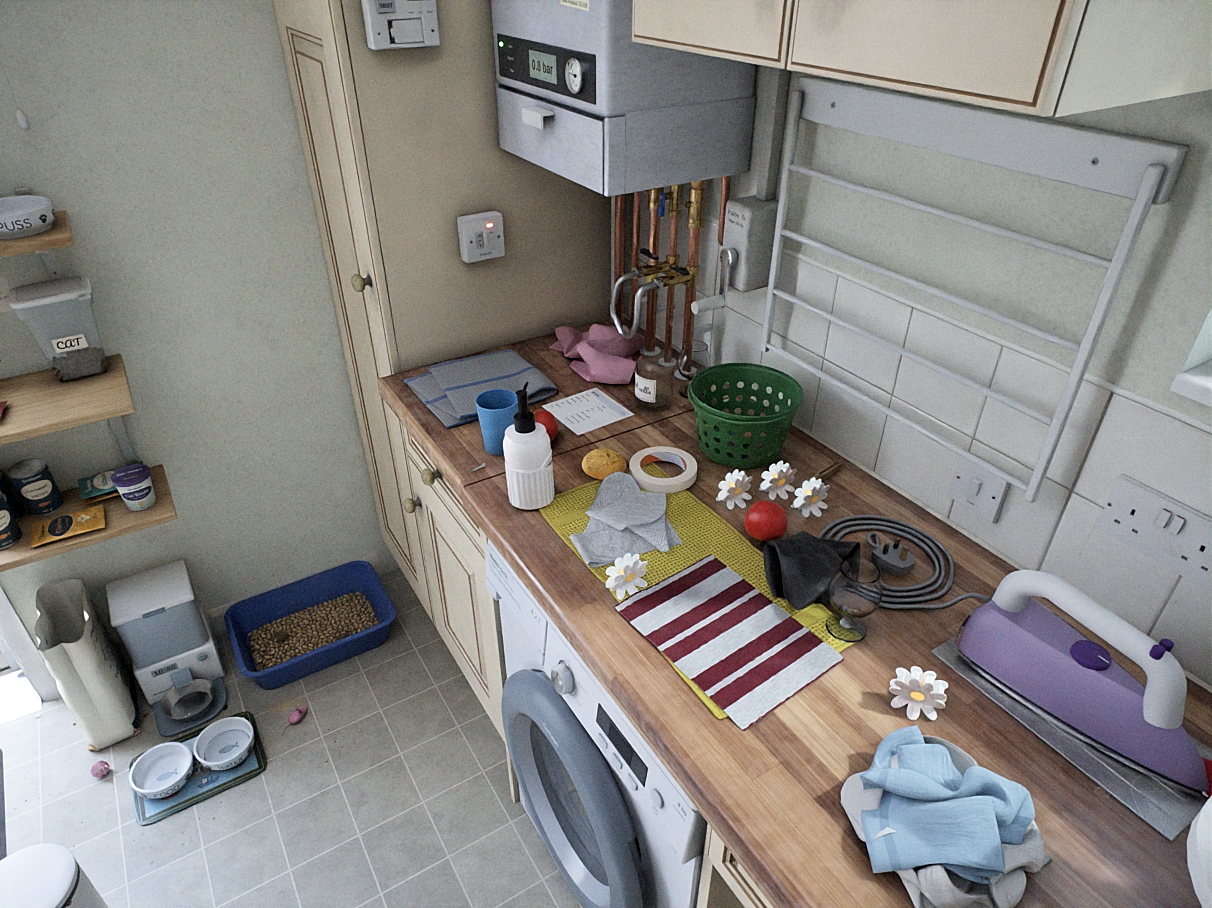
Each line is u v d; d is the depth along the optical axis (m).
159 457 1.931
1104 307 0.906
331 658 2.144
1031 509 1.107
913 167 1.107
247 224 1.784
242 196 1.751
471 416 1.497
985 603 0.985
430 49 1.390
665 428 1.472
